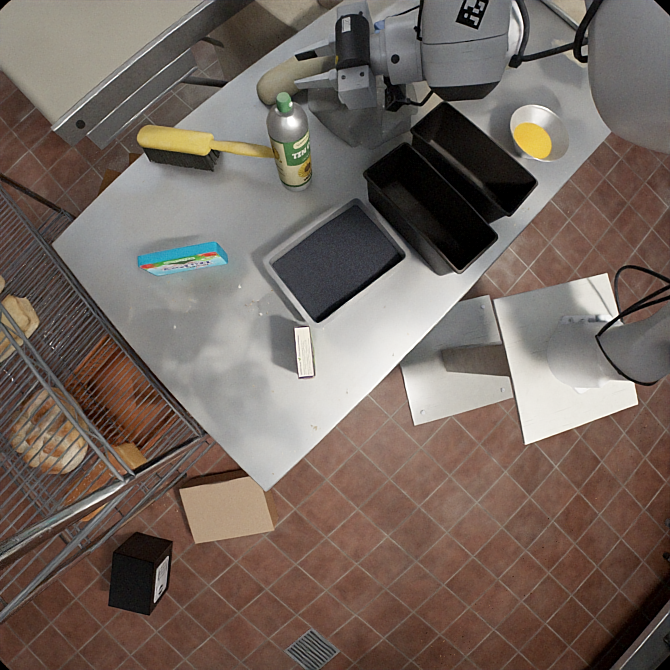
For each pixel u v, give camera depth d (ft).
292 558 4.692
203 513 4.297
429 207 2.091
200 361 2.034
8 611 1.546
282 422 2.016
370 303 2.079
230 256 2.087
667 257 5.176
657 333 1.472
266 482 1.986
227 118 2.163
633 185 5.269
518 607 4.672
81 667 4.465
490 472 4.841
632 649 4.127
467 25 0.935
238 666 4.525
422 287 2.093
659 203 5.255
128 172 2.122
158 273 2.018
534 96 2.229
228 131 2.155
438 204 2.001
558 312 2.374
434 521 4.772
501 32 0.961
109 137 2.442
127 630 4.532
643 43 0.555
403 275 2.097
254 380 2.032
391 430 4.868
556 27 2.289
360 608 4.643
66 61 2.119
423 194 2.044
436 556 4.728
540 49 2.267
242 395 2.024
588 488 4.840
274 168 2.137
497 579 4.707
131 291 2.059
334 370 2.045
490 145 1.875
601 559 4.750
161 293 2.062
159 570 4.226
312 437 2.013
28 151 5.113
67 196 5.057
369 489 4.796
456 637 4.621
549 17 2.295
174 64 2.360
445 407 4.866
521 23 1.095
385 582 4.684
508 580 4.707
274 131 1.529
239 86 2.186
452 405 4.870
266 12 2.876
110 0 2.166
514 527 4.778
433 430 4.878
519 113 2.053
